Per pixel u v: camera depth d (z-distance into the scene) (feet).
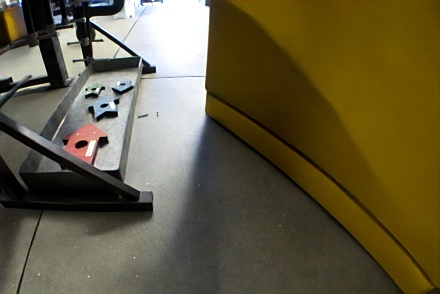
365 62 0.693
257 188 1.515
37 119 2.454
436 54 0.315
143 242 1.293
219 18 1.443
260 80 1.410
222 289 1.047
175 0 18.718
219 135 1.974
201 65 3.304
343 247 1.077
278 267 1.085
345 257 1.025
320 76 0.982
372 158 0.844
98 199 1.416
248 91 1.561
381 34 0.541
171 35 5.074
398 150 0.675
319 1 0.746
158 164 1.757
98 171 1.260
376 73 0.662
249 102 1.602
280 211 1.356
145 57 3.743
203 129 2.051
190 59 3.541
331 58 0.866
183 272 1.142
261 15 1.125
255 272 1.089
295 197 1.421
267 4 1.040
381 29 0.528
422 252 0.565
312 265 1.048
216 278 1.097
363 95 0.781
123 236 1.329
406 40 0.434
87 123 2.049
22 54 5.794
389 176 0.760
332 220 1.236
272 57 1.227
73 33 7.041
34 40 0.896
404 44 0.453
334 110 0.987
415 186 0.607
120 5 1.730
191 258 1.198
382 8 0.465
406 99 0.554
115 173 1.355
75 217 1.444
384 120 0.711
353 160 0.970
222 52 1.606
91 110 2.208
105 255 1.241
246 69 1.478
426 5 0.248
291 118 1.307
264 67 1.325
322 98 1.032
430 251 0.510
